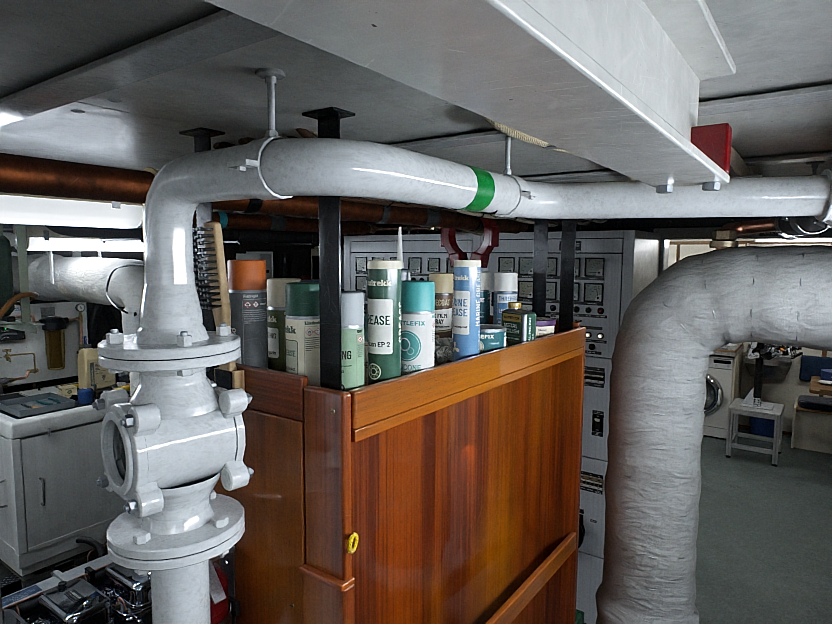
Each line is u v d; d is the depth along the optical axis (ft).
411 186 2.105
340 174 1.910
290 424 2.778
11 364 10.949
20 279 6.424
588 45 0.968
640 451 4.780
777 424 16.434
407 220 5.544
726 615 9.638
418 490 3.582
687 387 4.642
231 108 2.509
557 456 5.283
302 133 2.913
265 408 2.885
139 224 4.772
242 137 3.129
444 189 2.274
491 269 8.694
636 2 1.174
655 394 4.683
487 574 4.440
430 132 2.970
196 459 2.421
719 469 16.285
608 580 5.135
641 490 4.797
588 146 1.162
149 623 7.475
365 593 3.211
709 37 1.409
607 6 1.033
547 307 8.212
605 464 7.888
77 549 9.879
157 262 2.372
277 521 2.891
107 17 1.552
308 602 2.769
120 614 7.312
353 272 10.340
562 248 5.084
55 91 2.125
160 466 2.312
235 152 2.031
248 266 3.102
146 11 1.512
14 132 3.038
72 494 9.729
